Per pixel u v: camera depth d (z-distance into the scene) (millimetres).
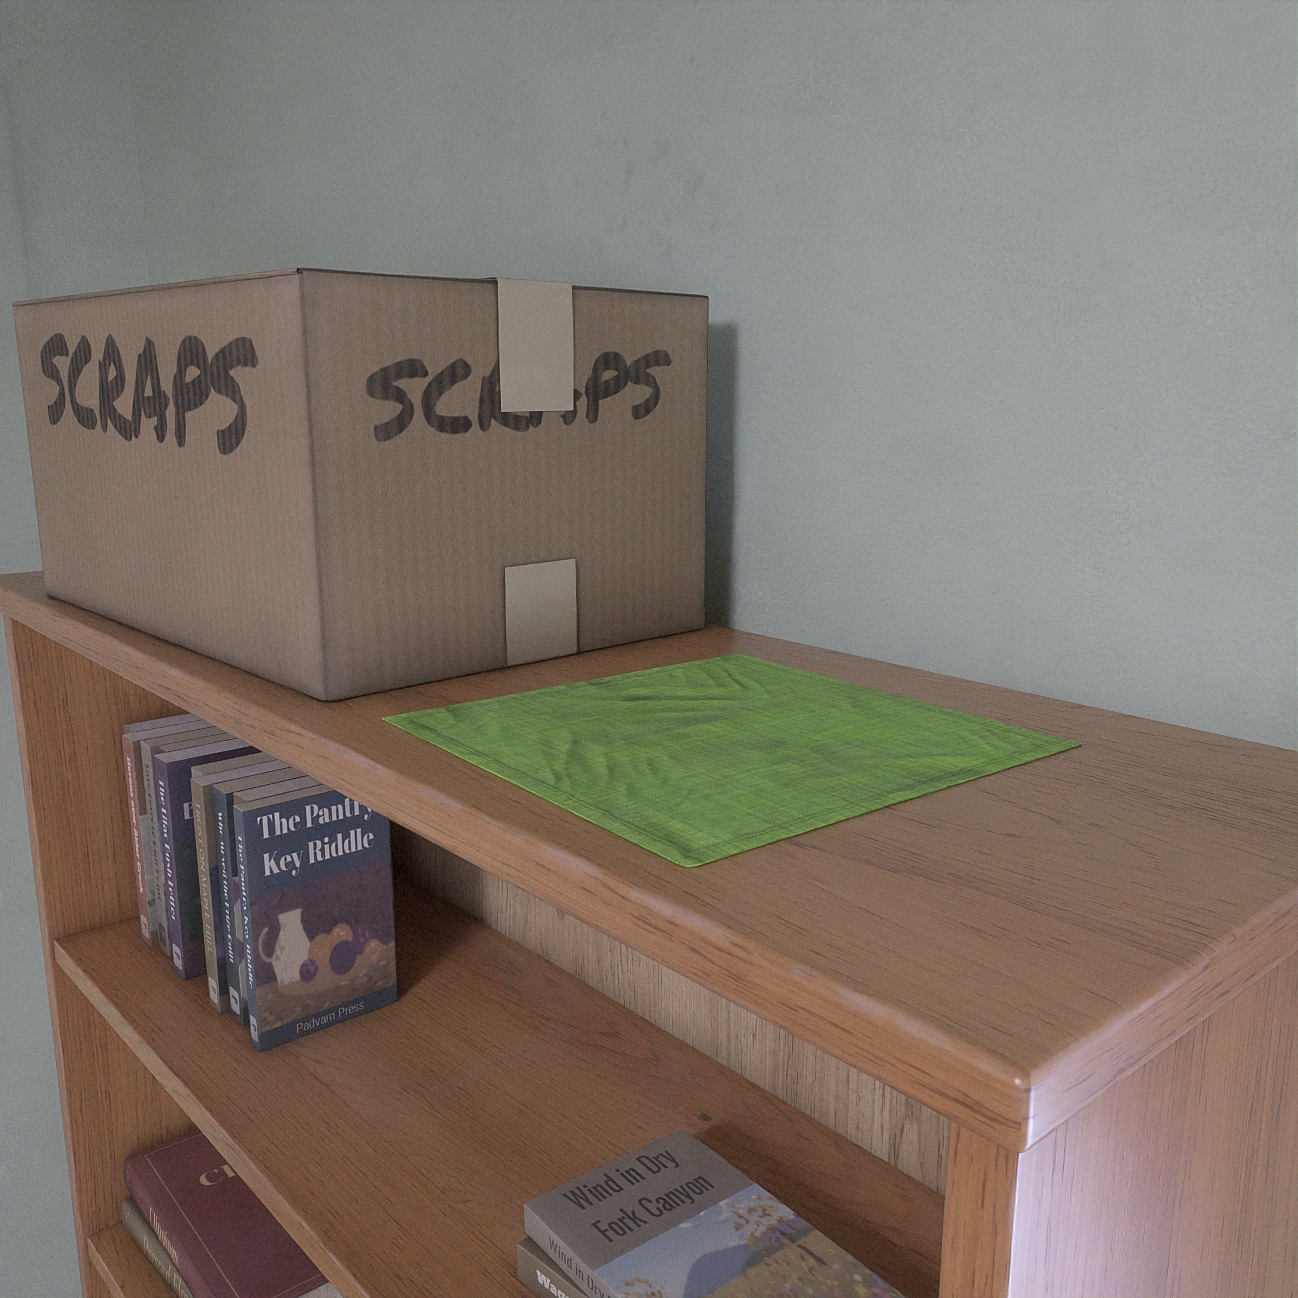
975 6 601
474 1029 861
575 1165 714
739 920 349
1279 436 524
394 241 1036
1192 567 561
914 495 671
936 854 398
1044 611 621
